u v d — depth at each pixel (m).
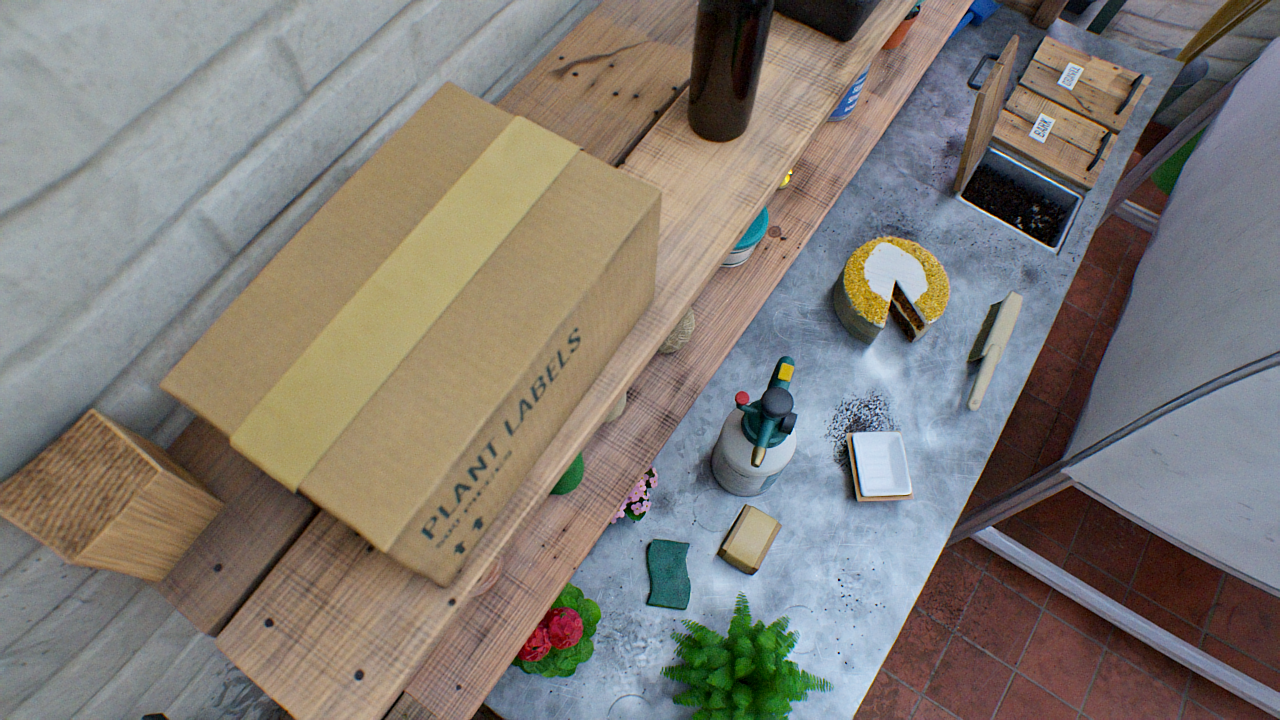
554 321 0.399
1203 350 1.134
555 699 1.140
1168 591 2.077
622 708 1.135
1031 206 1.564
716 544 1.237
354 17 0.467
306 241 0.418
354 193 0.432
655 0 0.681
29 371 0.407
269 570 0.482
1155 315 1.366
